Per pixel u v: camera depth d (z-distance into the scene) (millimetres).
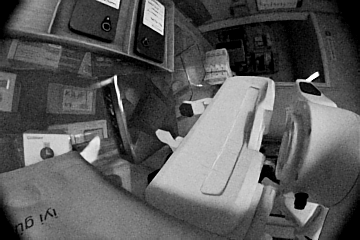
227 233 57
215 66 469
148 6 210
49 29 83
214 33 3654
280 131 1371
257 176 77
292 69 3795
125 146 175
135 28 206
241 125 117
